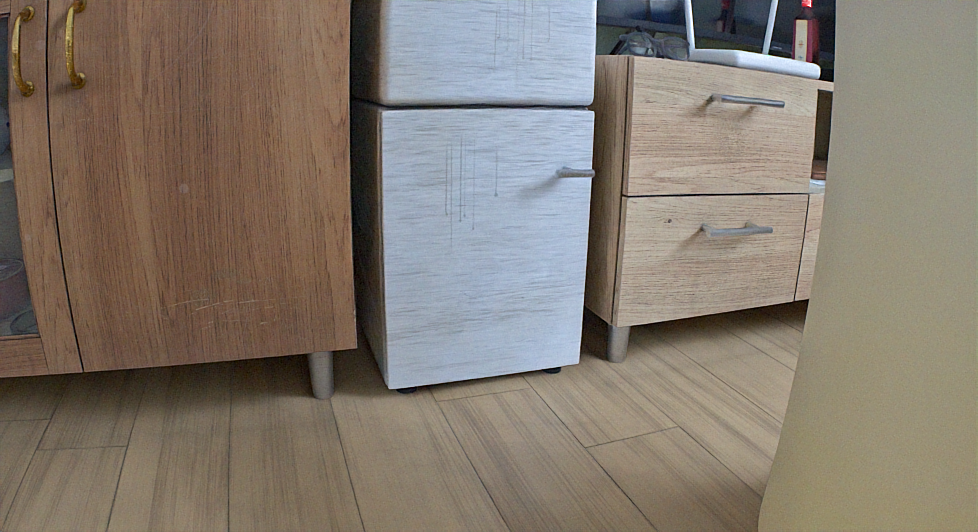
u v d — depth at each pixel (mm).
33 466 670
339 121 766
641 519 678
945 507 366
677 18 1123
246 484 711
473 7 798
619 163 928
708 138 938
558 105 890
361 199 1015
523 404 936
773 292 1082
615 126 927
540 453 812
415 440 834
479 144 859
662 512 689
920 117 354
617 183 939
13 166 632
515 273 935
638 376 1026
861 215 426
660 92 887
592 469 777
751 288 1059
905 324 387
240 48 696
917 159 363
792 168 1015
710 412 909
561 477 761
